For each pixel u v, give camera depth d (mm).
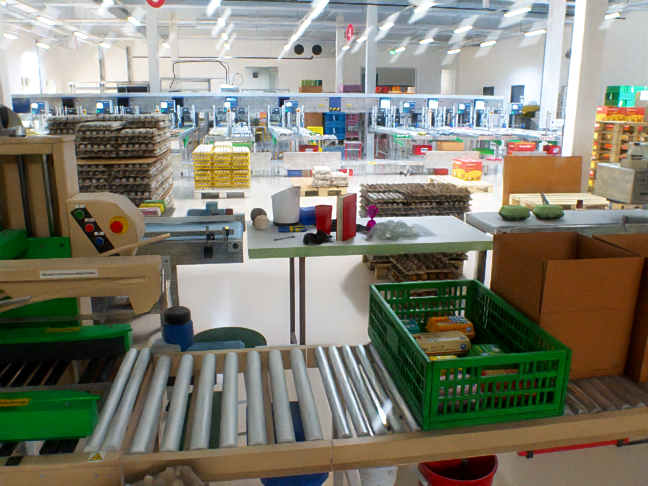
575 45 7514
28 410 1267
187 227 2756
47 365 1698
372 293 1842
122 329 1732
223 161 8498
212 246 2483
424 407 1345
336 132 20702
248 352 1815
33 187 1817
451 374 1528
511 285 1705
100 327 1754
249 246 2477
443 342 1697
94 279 1467
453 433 1374
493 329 1802
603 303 1572
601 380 1642
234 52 34109
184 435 1451
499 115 16398
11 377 1638
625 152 7638
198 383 1723
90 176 3682
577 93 7533
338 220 2571
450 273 2732
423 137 11690
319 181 8826
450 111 15301
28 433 1273
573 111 7643
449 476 2026
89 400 1319
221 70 34260
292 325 3164
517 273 1660
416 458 1388
